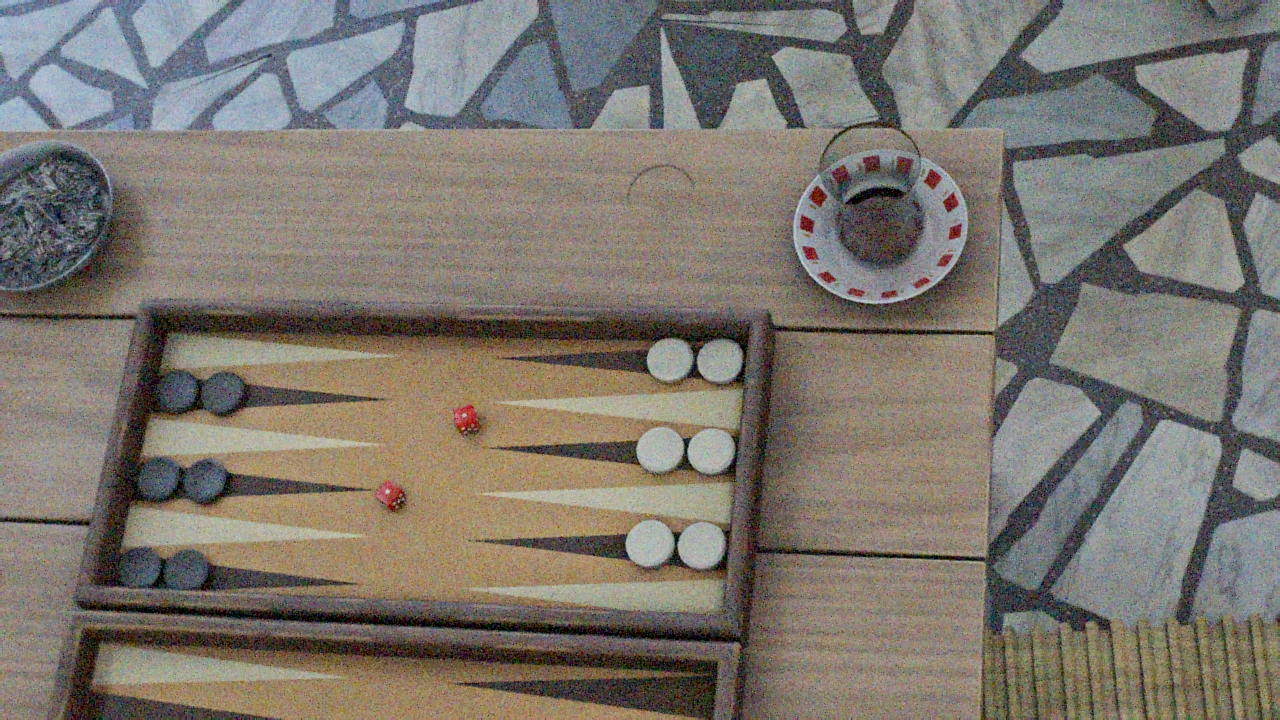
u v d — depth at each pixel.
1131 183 1.821
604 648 1.169
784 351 1.259
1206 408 1.723
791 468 1.226
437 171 1.357
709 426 1.240
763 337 1.233
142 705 1.230
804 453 1.229
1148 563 1.677
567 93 1.966
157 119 2.038
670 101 1.941
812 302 1.269
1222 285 1.766
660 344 1.261
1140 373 1.746
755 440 1.207
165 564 1.266
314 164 1.376
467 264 1.324
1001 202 1.280
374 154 1.371
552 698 1.187
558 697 1.186
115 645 1.249
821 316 1.264
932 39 1.919
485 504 1.245
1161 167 1.823
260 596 1.220
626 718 1.174
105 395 1.331
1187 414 1.725
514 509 1.240
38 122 2.062
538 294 1.305
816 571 1.197
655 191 1.321
